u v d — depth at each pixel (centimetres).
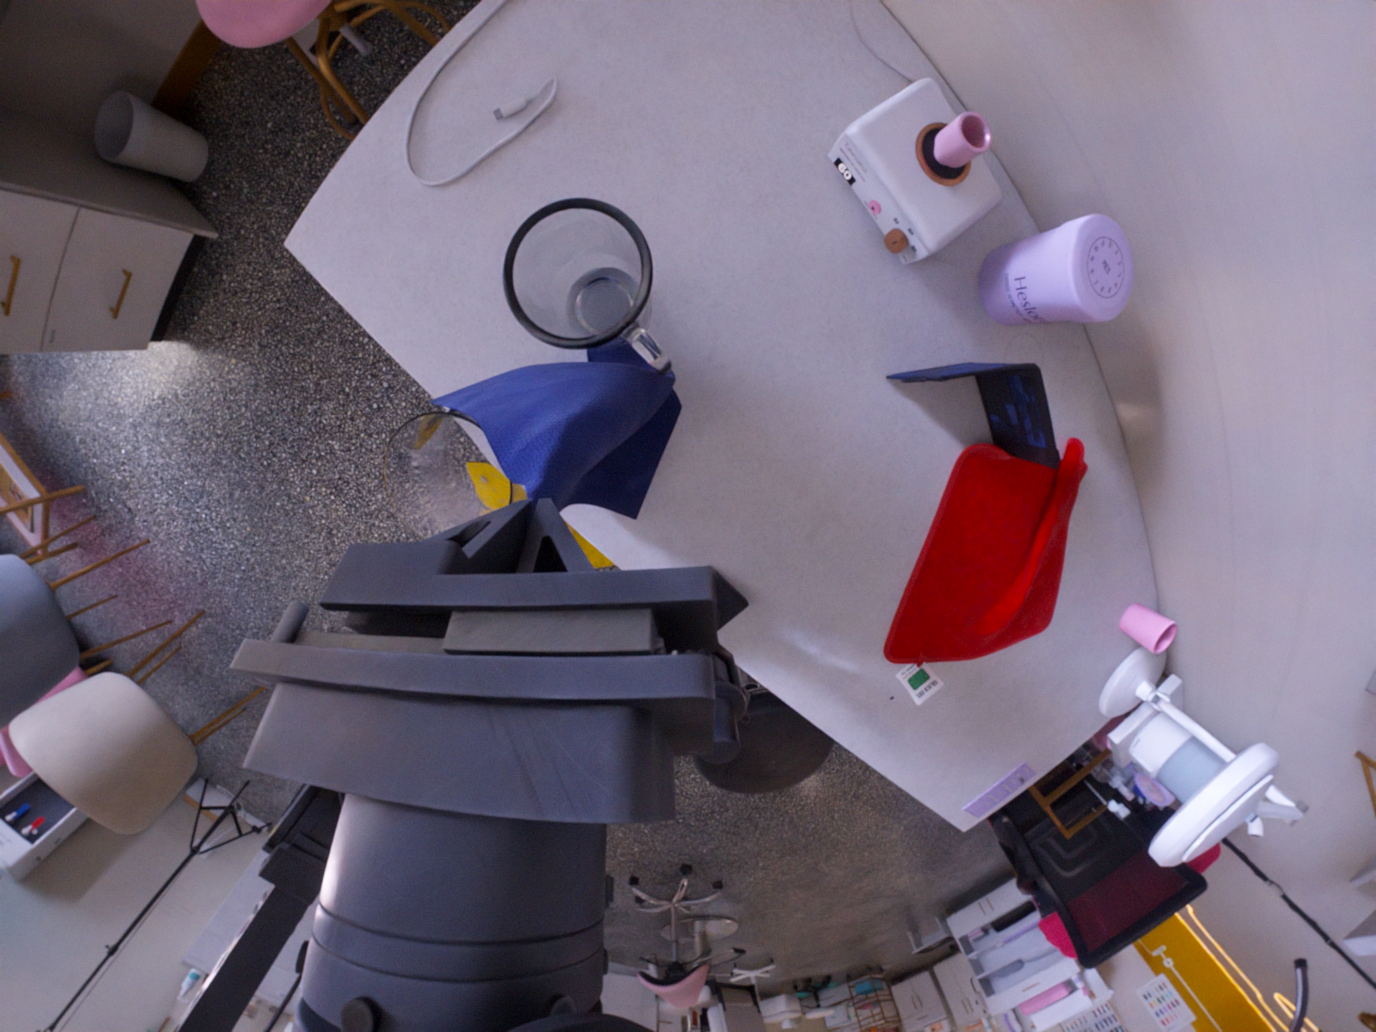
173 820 130.8
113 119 44.8
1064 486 37.2
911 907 249.3
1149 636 42.7
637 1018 211.3
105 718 66.5
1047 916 96.3
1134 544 43.2
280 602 116.8
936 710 48.9
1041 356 33.8
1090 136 19.4
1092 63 15.4
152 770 73.1
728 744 23.1
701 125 25.8
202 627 117.9
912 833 196.6
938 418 35.2
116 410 86.4
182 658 122.5
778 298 30.9
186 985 82.5
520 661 6.2
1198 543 34.8
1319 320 13.2
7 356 69.5
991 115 24.5
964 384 34.3
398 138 23.7
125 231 51.5
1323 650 22.5
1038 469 37.7
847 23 22.9
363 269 27.0
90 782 54.7
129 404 86.7
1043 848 96.5
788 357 32.6
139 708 77.2
